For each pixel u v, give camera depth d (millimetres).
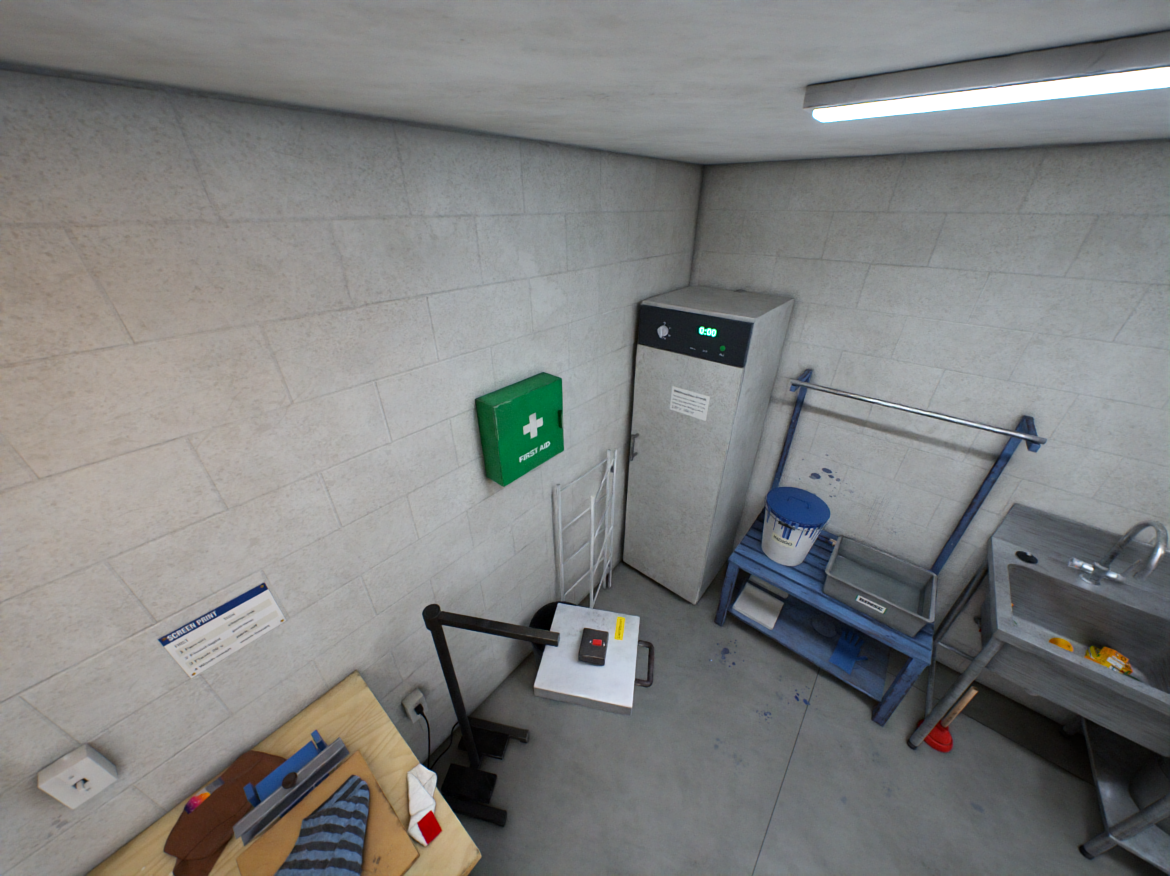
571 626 1292
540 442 1604
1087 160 1331
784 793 1757
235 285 839
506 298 1385
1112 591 1610
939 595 2128
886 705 1920
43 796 860
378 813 994
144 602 888
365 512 1231
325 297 971
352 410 1104
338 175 914
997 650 1516
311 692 1285
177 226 751
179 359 809
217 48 521
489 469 1542
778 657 2284
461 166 1123
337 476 1130
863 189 1719
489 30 468
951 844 1616
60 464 732
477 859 1000
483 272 1283
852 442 2123
